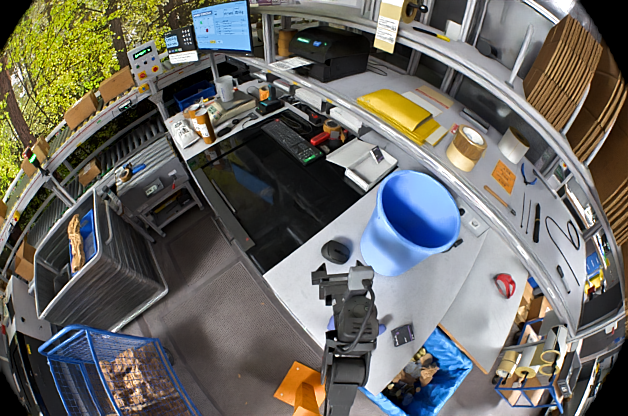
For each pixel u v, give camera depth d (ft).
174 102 6.291
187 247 6.304
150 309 5.122
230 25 2.501
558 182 5.371
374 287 2.654
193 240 6.435
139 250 4.610
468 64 1.012
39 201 3.608
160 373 3.478
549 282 1.084
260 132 4.253
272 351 4.832
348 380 0.901
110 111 3.673
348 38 2.146
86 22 1.867
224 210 3.236
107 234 3.297
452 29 1.528
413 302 2.524
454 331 2.275
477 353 2.028
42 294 2.076
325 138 4.082
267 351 4.817
